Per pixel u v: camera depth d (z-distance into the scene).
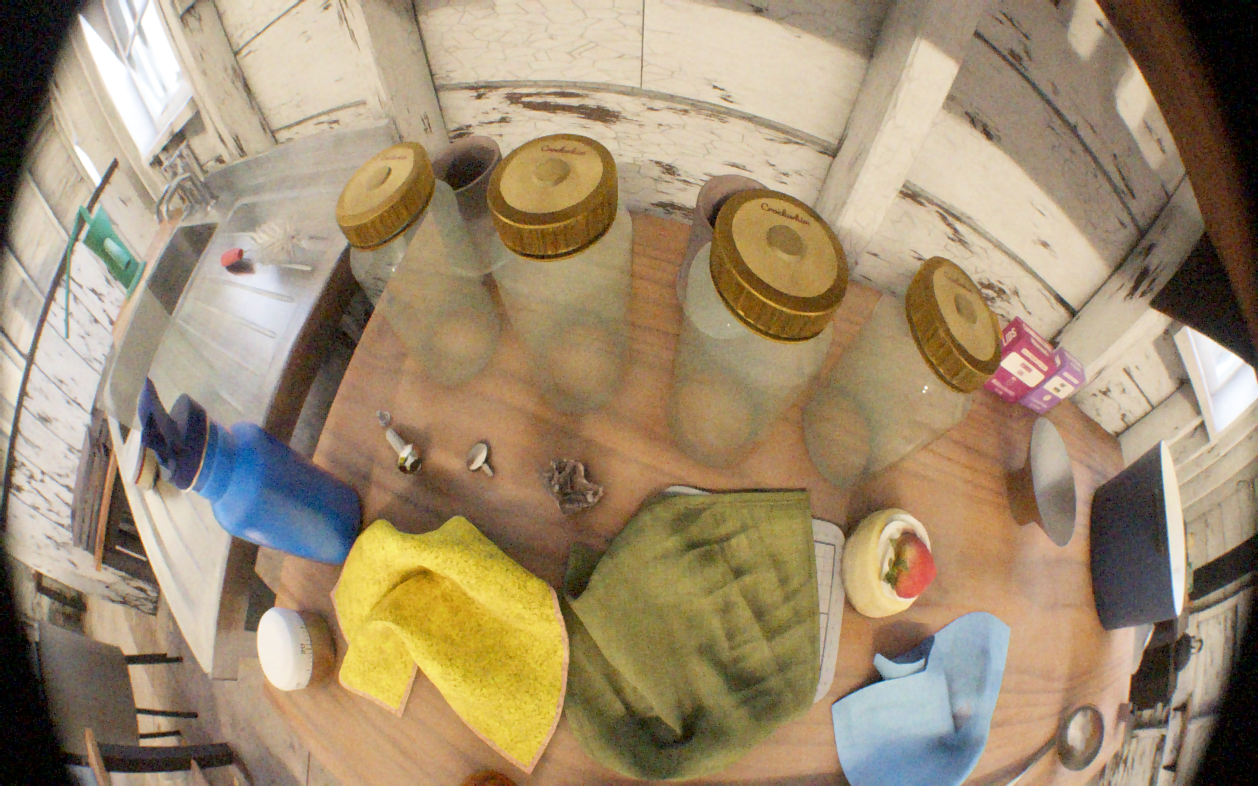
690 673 0.242
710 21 0.304
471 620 0.249
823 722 0.228
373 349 0.344
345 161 0.406
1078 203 0.215
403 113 0.377
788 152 0.403
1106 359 0.253
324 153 0.393
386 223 0.187
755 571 0.271
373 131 0.362
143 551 0.636
